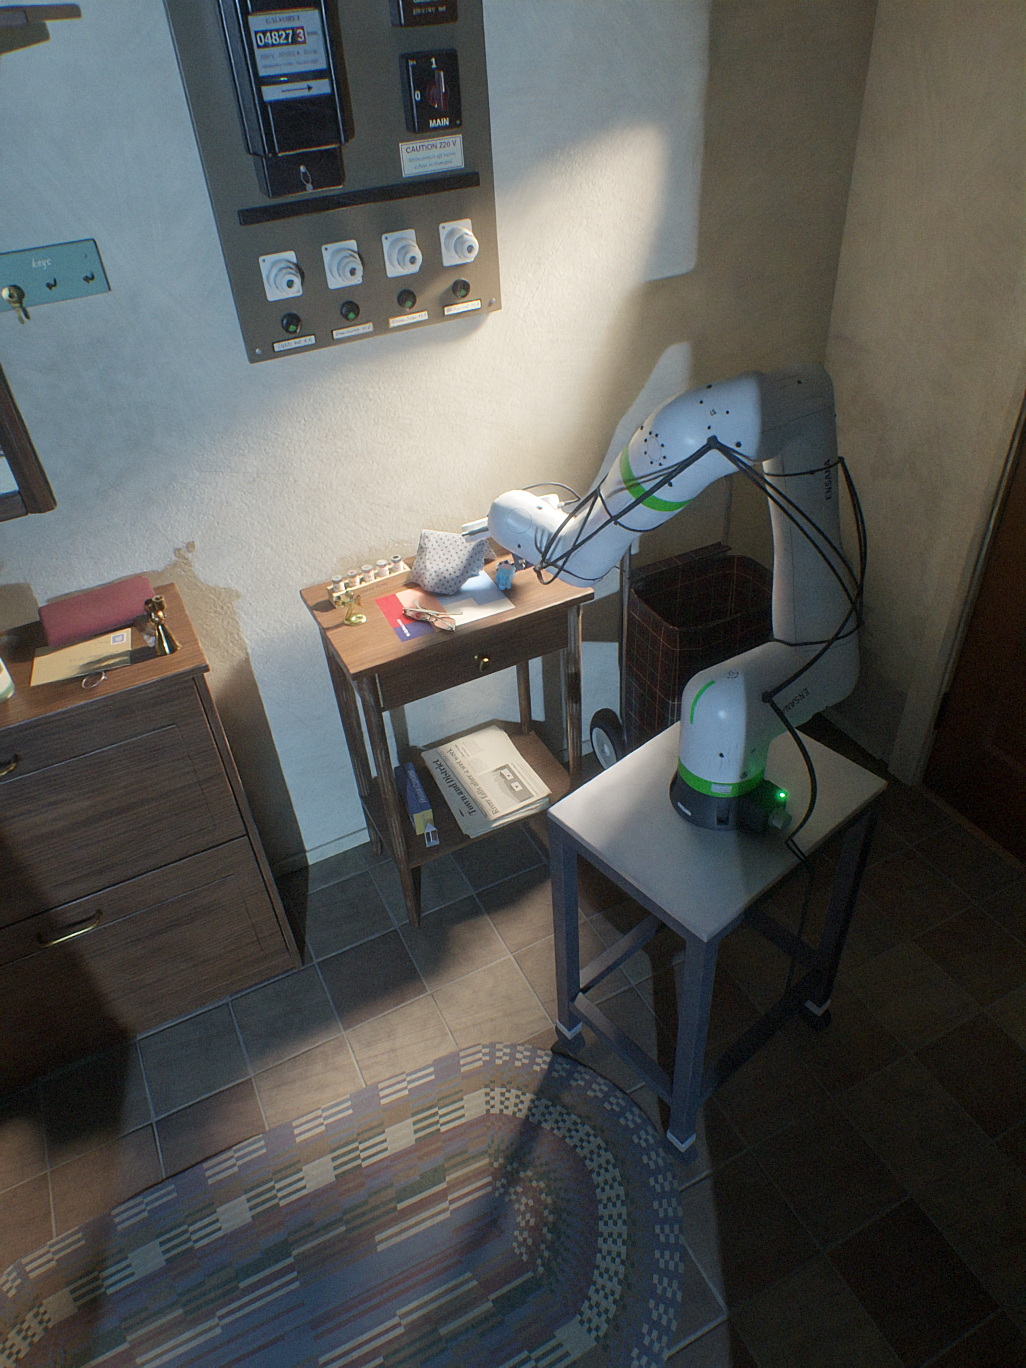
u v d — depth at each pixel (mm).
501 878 2327
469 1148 1804
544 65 1618
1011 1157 1734
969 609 2130
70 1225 1742
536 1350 1537
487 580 1919
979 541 2023
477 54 1541
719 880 1385
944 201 1845
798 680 1373
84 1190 1791
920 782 2482
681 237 1919
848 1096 1842
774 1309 1567
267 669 2031
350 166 1545
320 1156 1809
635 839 1458
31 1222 1751
